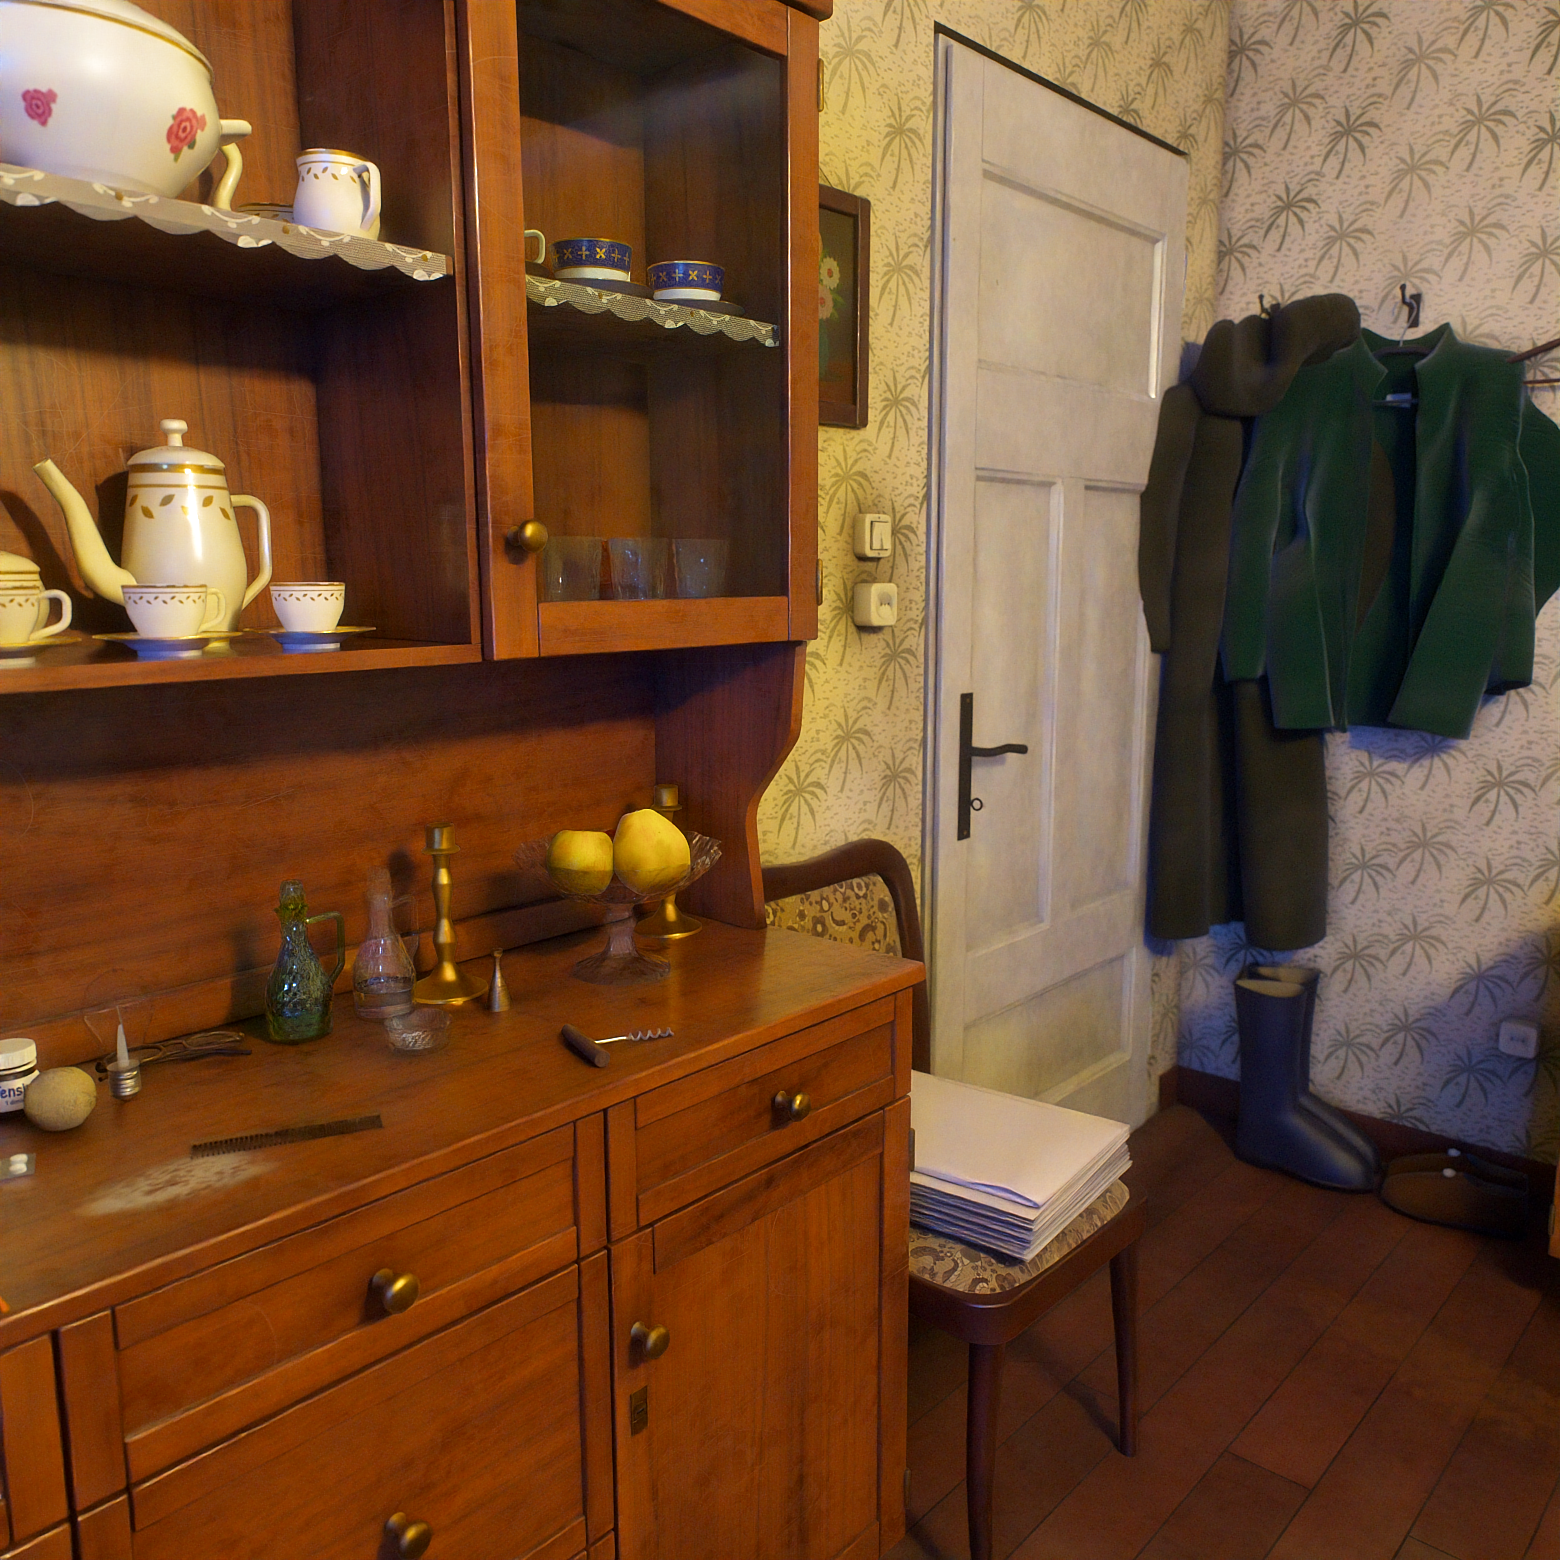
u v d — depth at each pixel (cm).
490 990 139.8
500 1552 118.0
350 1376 103.8
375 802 147.5
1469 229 260.2
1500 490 256.3
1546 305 253.0
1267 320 278.0
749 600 149.5
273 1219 96.0
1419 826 280.4
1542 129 250.0
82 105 97.2
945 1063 242.7
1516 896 269.4
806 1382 149.9
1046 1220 166.0
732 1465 141.5
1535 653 261.6
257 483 133.8
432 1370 109.3
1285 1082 285.4
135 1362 91.0
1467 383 255.9
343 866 145.3
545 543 123.1
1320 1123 285.2
